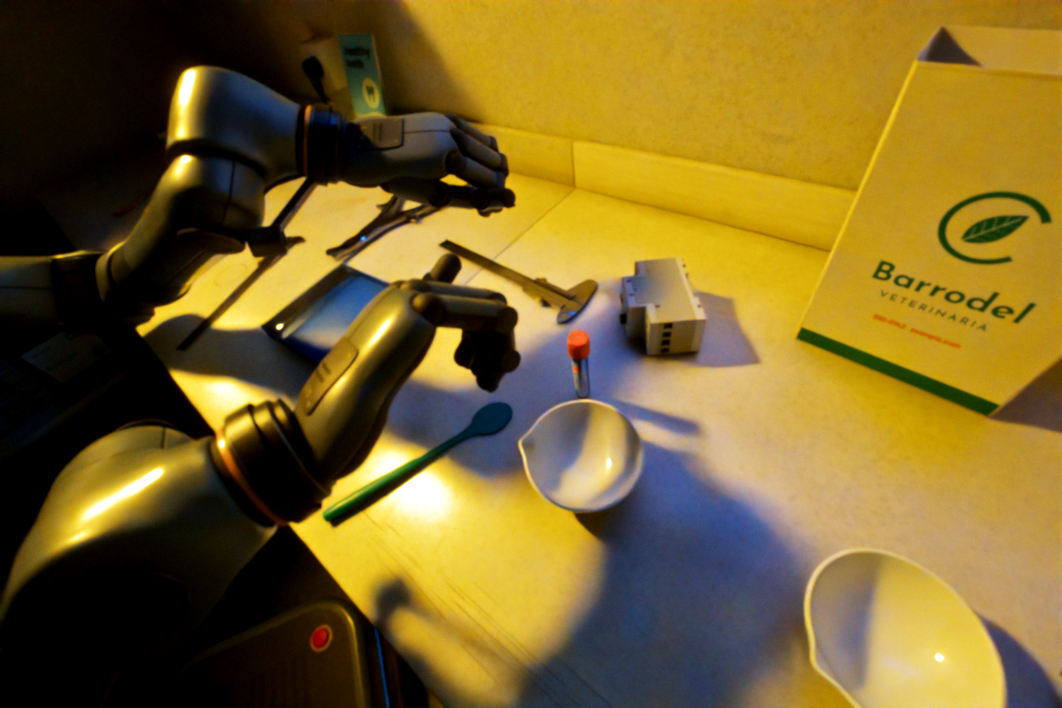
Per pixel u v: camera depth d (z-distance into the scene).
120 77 1.114
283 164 0.329
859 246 0.304
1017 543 0.260
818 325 0.367
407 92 0.750
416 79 0.714
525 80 0.584
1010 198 0.232
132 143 1.185
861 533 0.279
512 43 0.557
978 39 0.249
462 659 0.267
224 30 1.007
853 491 0.298
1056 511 0.268
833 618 0.244
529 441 0.332
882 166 0.265
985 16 0.296
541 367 0.419
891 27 0.331
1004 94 0.209
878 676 0.225
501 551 0.309
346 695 0.795
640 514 0.312
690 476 0.325
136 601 0.159
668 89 0.475
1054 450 0.293
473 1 0.550
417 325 0.213
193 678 0.849
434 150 0.342
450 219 0.631
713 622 0.260
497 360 0.257
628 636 0.263
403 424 0.398
